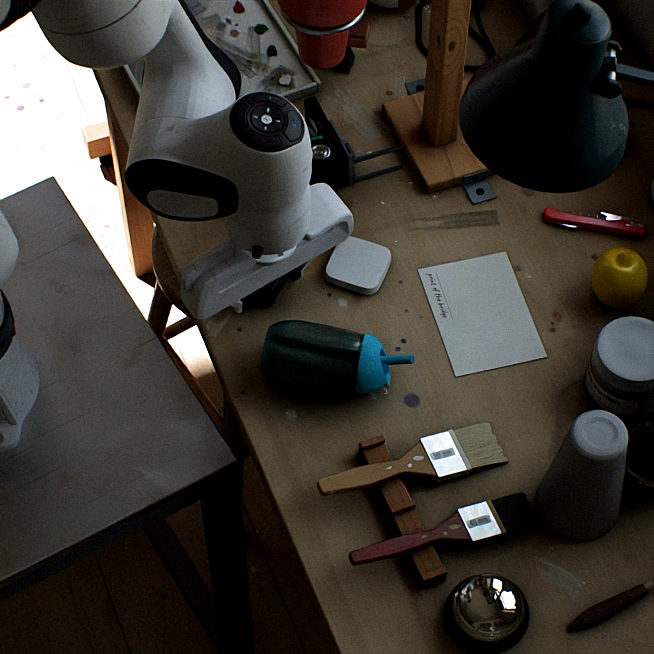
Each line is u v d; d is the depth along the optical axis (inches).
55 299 70.36
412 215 71.30
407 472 62.90
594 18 47.18
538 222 71.16
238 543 72.20
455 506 63.06
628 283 66.26
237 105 57.43
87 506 64.56
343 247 69.59
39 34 118.86
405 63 76.60
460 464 63.42
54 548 63.45
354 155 70.38
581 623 59.75
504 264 69.76
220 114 57.67
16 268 71.31
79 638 91.37
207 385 101.30
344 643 59.71
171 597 92.96
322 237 66.02
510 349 67.25
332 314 68.23
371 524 62.59
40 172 111.12
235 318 68.07
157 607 92.58
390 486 62.84
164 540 89.12
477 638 58.97
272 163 57.24
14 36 118.75
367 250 69.51
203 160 57.81
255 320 68.02
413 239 70.54
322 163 69.59
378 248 69.58
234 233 62.12
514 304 68.56
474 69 76.22
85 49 51.05
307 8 60.95
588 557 61.80
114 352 68.81
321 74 76.13
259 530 95.53
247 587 76.65
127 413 67.08
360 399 65.84
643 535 62.35
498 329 67.82
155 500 64.76
